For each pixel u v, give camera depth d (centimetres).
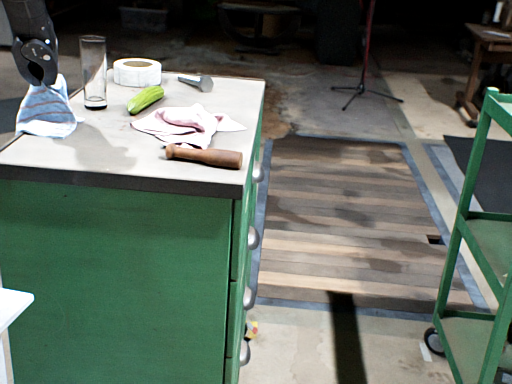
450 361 171.4
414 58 626.4
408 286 228.7
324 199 295.9
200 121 115.6
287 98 462.4
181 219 102.3
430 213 289.3
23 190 102.1
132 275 107.8
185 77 155.1
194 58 545.6
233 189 98.6
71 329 113.9
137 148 111.1
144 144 113.2
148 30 687.9
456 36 705.4
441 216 286.9
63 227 104.6
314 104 451.7
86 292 110.1
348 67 577.3
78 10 781.4
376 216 282.2
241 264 116.9
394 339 198.8
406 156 359.9
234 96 148.1
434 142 387.1
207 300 109.0
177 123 120.1
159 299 109.6
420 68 585.1
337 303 215.2
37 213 103.8
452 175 336.4
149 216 102.5
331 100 465.0
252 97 148.3
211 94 148.4
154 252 105.5
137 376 117.6
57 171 99.5
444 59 629.6
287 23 671.5
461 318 190.4
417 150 370.9
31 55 103.2
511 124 141.5
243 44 635.4
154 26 705.1
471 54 653.1
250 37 625.8
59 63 515.2
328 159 347.0
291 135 382.2
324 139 379.1
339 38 571.6
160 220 102.7
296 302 214.0
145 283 108.4
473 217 175.9
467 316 190.3
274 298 215.4
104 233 104.6
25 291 110.9
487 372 145.0
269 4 610.6
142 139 115.6
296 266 236.3
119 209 102.3
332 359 187.5
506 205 302.0
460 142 387.3
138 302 110.2
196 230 103.0
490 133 411.6
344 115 430.2
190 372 116.3
